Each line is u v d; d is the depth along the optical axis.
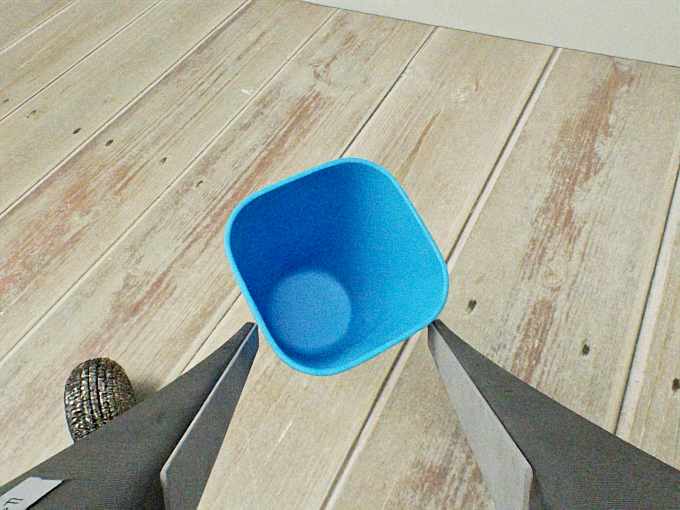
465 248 0.424
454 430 0.336
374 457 0.332
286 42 0.655
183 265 0.451
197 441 0.093
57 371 0.402
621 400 0.335
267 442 0.347
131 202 0.509
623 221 0.420
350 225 0.194
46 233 0.497
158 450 0.082
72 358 0.407
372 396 0.357
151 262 0.458
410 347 0.376
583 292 0.386
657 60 0.532
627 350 0.355
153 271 0.451
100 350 0.409
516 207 0.444
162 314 0.422
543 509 0.072
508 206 0.445
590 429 0.086
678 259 0.393
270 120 0.561
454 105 0.537
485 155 0.487
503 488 0.087
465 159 0.487
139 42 0.701
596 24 0.535
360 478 0.326
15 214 0.520
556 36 0.566
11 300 0.452
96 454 0.081
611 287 0.385
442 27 0.630
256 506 0.324
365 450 0.336
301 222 0.186
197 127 0.570
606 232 0.416
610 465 0.075
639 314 0.370
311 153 0.520
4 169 0.567
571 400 0.339
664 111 0.492
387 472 0.326
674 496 0.068
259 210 0.155
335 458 0.335
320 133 0.537
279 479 0.332
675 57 0.521
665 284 0.381
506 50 0.584
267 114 0.569
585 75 0.539
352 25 0.659
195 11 0.735
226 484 0.334
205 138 0.557
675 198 0.428
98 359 0.336
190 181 0.517
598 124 0.492
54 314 0.436
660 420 0.325
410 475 0.323
